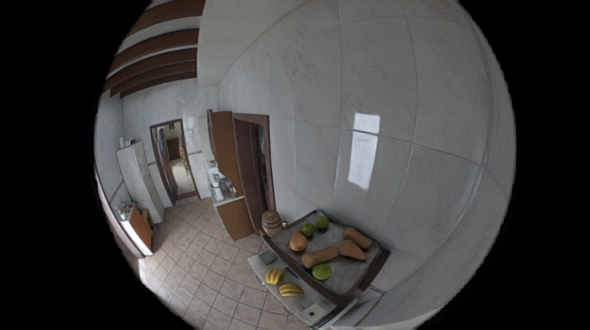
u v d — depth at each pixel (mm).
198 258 1238
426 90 239
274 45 677
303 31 494
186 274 805
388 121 348
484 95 85
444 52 151
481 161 124
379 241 412
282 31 599
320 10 391
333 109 487
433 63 195
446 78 180
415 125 288
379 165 394
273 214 900
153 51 446
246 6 390
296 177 743
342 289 254
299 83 589
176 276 633
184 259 1063
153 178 1749
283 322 576
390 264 364
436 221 241
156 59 712
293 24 526
